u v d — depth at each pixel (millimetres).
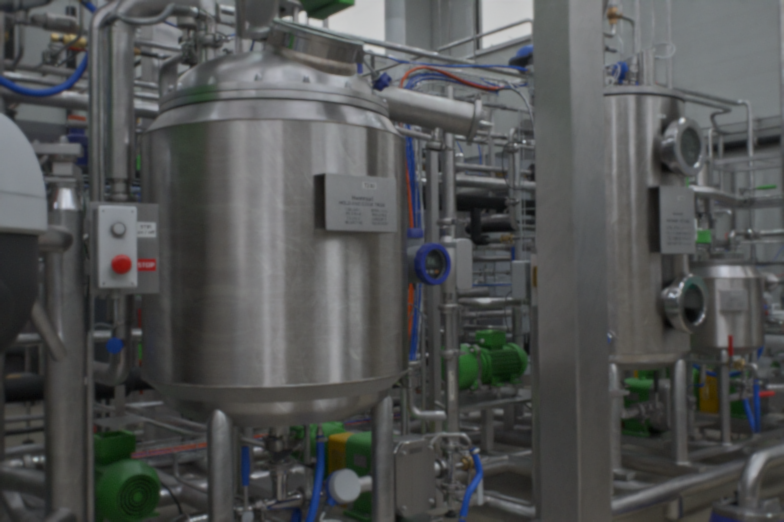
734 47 6924
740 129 6880
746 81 6842
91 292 1674
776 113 6645
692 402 3640
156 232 1742
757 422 3370
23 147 1127
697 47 7188
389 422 2137
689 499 3667
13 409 6590
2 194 1066
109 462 2303
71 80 2134
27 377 2890
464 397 3779
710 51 7093
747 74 6835
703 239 3685
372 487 2141
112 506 2168
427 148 2521
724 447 3463
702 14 7153
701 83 7157
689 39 7248
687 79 7262
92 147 2139
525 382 7564
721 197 3902
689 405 3604
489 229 4229
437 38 9819
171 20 3473
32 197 1117
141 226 1727
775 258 6646
